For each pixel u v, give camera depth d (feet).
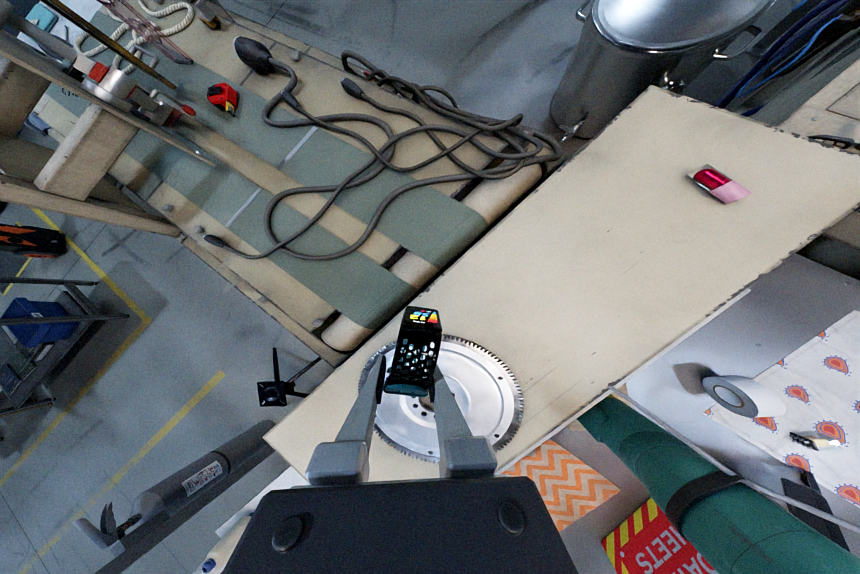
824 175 0.924
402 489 0.189
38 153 1.742
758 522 0.606
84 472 6.282
